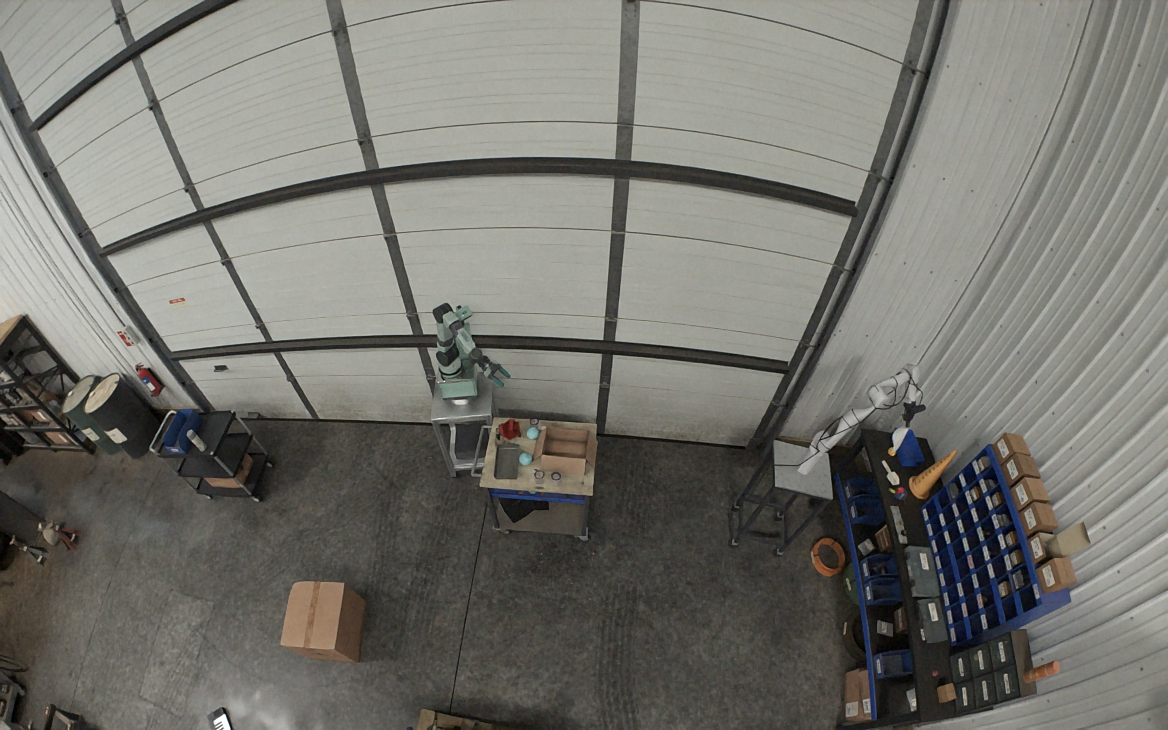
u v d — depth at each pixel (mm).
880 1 879
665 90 1548
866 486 2882
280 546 3415
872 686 2198
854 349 2672
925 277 2039
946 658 1814
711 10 1178
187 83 1410
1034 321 1482
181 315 2940
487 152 1927
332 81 1562
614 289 2585
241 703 2749
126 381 3835
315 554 3371
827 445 2253
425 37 1405
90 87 1203
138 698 2701
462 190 2121
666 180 1948
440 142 1885
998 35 732
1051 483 1451
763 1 1079
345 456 3852
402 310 2886
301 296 2804
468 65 1533
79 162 1616
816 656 2788
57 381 3862
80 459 4130
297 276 2650
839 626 2880
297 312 2931
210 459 3362
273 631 3045
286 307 2887
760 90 1440
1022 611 1362
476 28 1372
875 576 2464
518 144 1876
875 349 2633
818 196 1799
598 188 2044
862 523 2747
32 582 3228
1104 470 1089
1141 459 860
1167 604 658
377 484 3684
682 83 1501
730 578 3141
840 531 3272
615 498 3525
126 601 3151
